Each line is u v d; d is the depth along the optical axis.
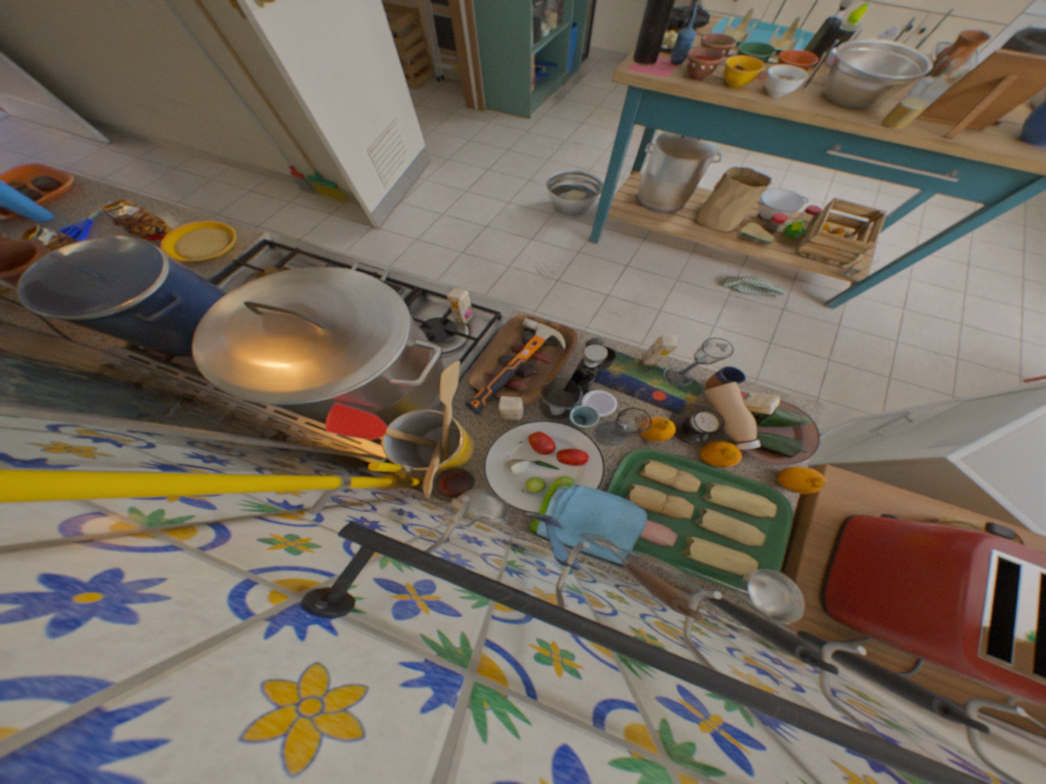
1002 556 0.424
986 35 1.076
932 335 1.846
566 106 2.623
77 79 1.994
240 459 0.386
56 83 2.099
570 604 0.303
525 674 0.168
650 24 1.102
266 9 1.149
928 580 0.444
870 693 0.373
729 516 0.588
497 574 0.311
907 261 1.500
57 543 0.138
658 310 1.877
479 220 2.124
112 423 0.215
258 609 0.143
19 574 0.116
